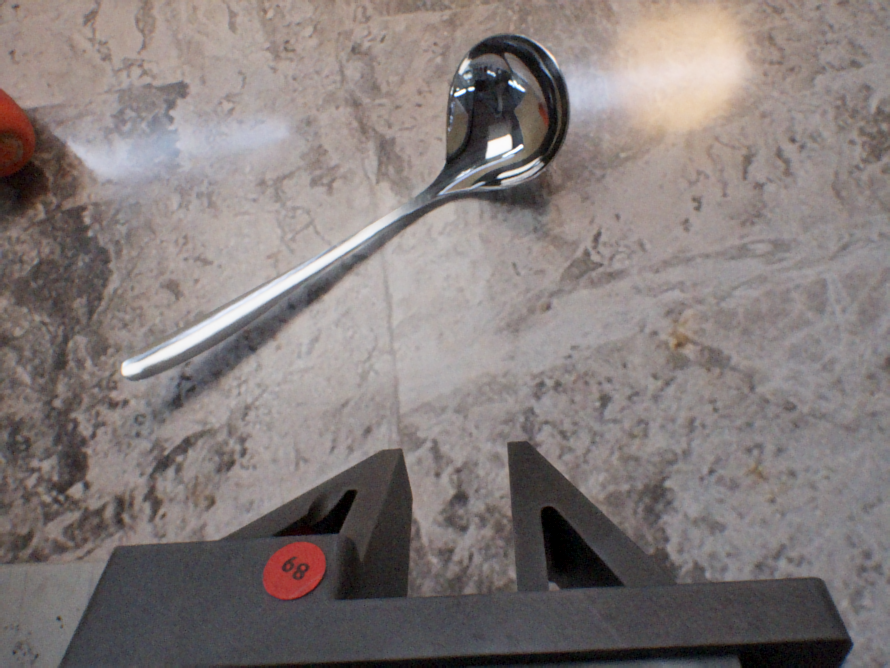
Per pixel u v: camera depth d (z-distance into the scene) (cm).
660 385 23.1
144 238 27.9
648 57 27.9
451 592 21.6
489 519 22.3
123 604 7.7
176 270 27.2
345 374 24.7
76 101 31.0
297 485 23.4
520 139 26.6
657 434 22.5
